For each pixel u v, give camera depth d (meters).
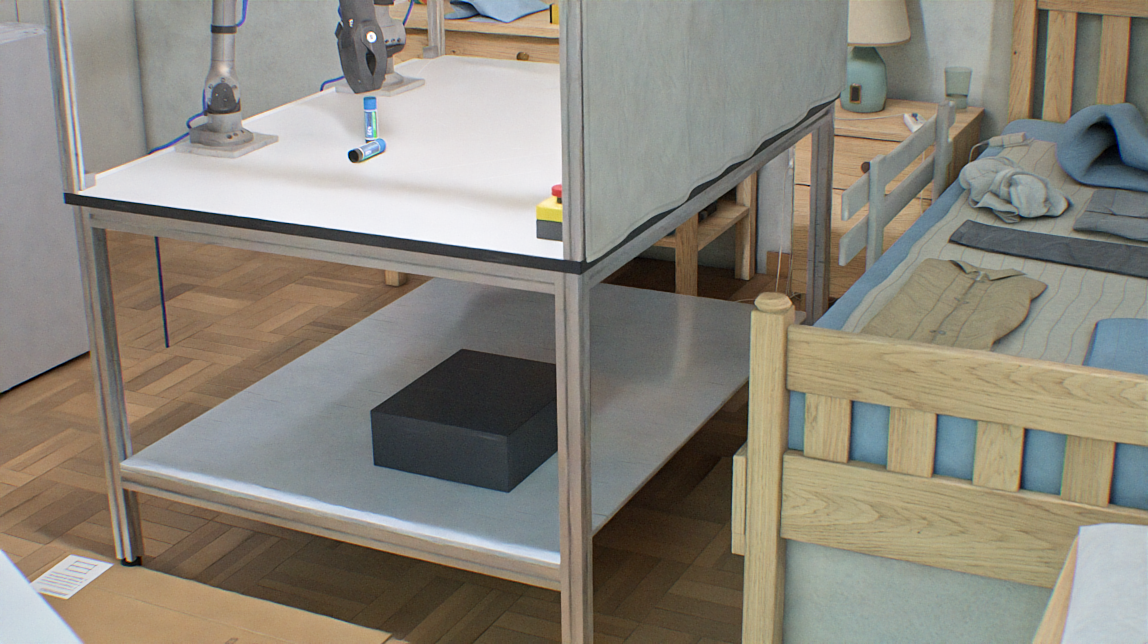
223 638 2.919
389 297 4.657
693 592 3.069
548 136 3.233
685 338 3.664
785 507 2.670
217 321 4.495
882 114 4.276
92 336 3.016
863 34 4.160
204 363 4.202
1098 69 4.141
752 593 2.732
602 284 4.017
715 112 2.889
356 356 3.594
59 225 4.090
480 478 2.967
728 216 4.586
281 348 4.295
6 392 4.034
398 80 3.649
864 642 2.732
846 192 3.153
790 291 4.648
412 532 2.821
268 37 5.314
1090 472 2.425
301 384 3.447
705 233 4.441
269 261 4.985
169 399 3.981
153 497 3.476
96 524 3.357
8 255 3.949
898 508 2.580
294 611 3.008
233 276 4.856
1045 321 2.830
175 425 3.833
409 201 2.819
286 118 3.424
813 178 3.658
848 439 2.595
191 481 3.018
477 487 2.976
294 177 2.981
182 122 5.582
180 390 4.035
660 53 2.642
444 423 2.969
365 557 3.218
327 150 3.162
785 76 3.214
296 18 5.243
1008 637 2.610
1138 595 1.940
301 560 3.208
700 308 3.845
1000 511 2.504
